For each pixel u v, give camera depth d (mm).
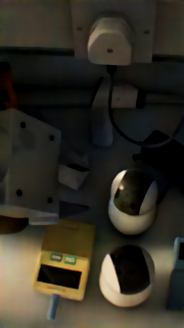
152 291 546
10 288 545
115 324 511
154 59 751
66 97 808
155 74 772
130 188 521
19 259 578
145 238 606
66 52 766
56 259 552
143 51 395
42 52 767
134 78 786
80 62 766
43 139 376
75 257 554
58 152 394
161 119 769
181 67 750
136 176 530
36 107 715
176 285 529
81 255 560
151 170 691
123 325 510
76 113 779
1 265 570
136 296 476
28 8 397
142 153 683
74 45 398
